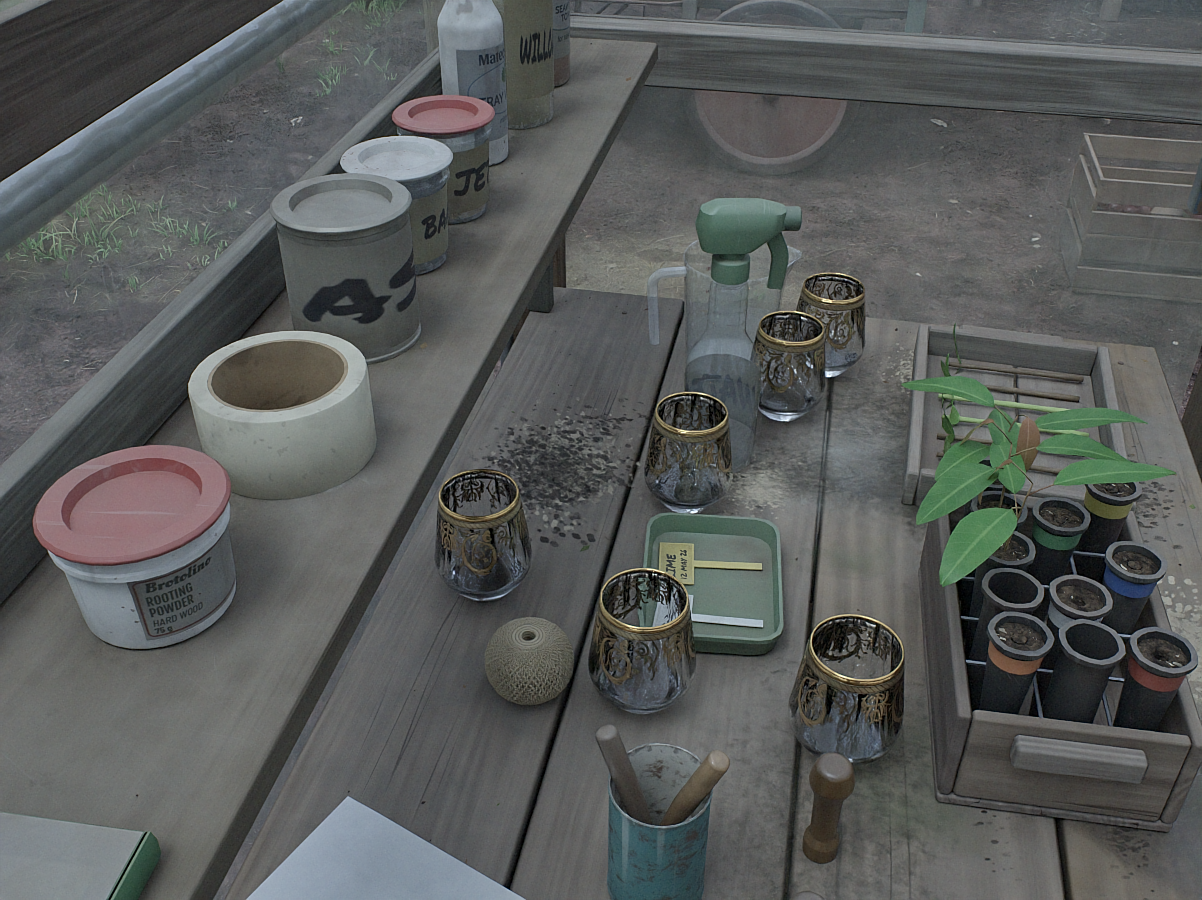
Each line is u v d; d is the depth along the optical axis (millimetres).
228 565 552
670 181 3819
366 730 927
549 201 947
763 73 1435
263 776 488
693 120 3798
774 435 1257
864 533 1124
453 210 901
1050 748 802
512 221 916
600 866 827
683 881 768
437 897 805
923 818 860
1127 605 878
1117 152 3268
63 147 792
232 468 624
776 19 3578
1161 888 813
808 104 3701
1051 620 852
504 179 983
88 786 477
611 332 1435
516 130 1075
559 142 1051
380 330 733
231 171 3889
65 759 489
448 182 887
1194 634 1014
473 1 932
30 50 671
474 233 899
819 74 1422
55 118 700
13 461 574
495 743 916
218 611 552
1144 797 830
